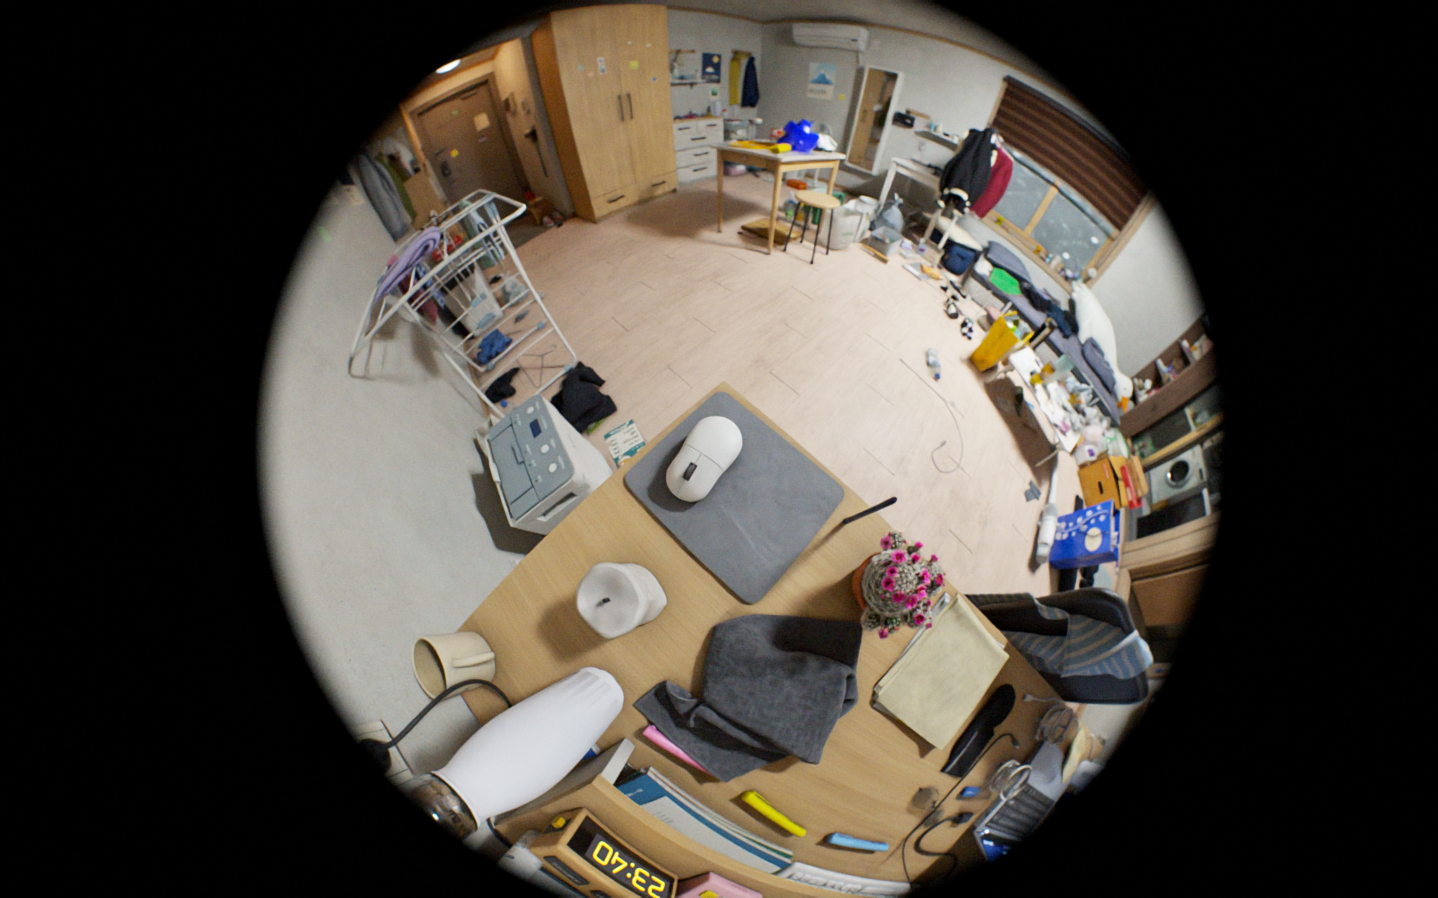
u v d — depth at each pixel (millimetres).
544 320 1408
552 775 84
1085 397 1220
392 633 157
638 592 228
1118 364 1299
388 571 215
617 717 221
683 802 157
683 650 264
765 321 1457
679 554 308
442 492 498
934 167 1623
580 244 1867
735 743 212
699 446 317
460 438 752
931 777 171
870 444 1185
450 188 1366
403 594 221
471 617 245
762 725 200
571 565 293
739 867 79
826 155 1229
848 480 1116
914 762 189
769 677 233
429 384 687
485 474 796
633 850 77
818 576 302
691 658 260
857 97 1510
